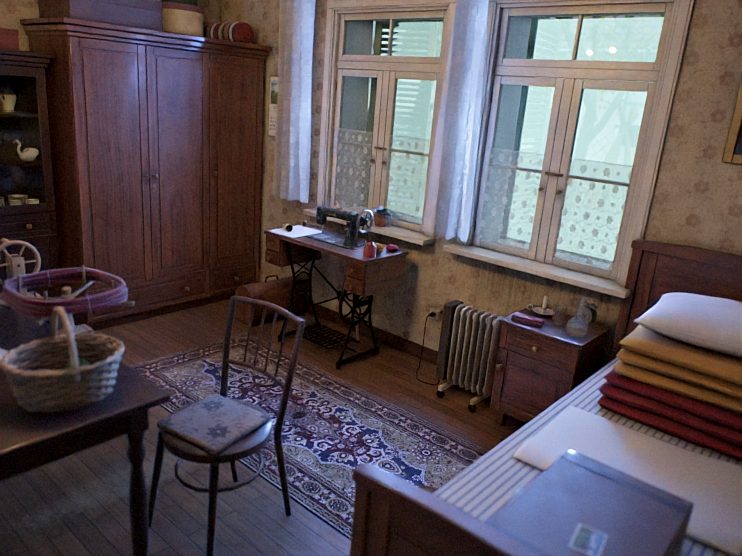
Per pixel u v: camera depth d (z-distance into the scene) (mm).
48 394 1668
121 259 4088
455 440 3126
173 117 4115
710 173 2762
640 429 2345
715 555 1693
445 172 3424
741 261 2675
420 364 4005
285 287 4553
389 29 3846
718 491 1951
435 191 3761
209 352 3921
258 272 5038
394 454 2960
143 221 4139
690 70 2744
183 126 4188
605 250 3166
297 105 4183
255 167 4745
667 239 2932
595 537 1489
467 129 3405
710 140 2739
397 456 2946
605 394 2447
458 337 3456
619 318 3084
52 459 1686
